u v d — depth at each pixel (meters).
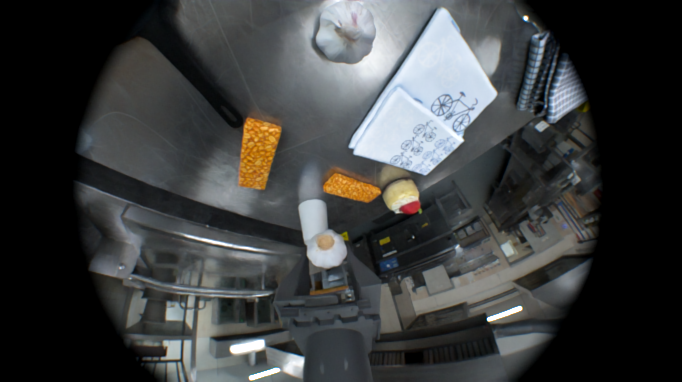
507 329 1.516
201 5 0.070
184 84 0.112
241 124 0.153
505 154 1.861
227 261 0.400
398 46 0.128
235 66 0.117
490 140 0.269
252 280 0.732
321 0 0.090
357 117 0.191
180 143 0.159
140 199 0.202
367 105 0.180
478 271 4.261
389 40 0.123
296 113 0.172
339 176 0.263
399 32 0.117
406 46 0.129
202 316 3.518
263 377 2.621
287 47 0.116
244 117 0.160
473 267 4.529
